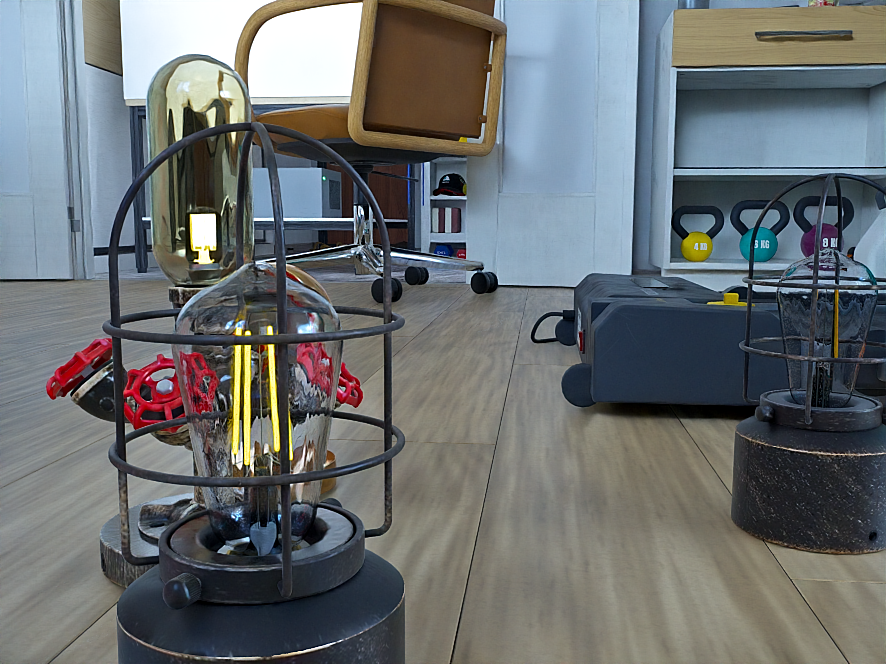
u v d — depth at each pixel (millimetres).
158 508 556
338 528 347
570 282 2868
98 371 536
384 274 347
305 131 2400
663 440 867
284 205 3929
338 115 2325
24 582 519
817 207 2900
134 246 4073
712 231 2702
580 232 2838
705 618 476
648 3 2899
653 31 2908
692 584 520
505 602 494
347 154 2439
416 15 2351
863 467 559
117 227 310
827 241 2656
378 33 2266
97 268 3640
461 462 784
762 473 587
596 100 2775
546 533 605
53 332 1691
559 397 1079
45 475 737
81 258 3245
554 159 2856
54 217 3104
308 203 3916
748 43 2493
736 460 617
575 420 953
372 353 1437
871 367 855
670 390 927
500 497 684
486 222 2942
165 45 3530
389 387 353
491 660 429
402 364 1326
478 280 2627
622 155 2764
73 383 562
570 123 2824
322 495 687
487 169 2919
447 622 469
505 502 672
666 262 2613
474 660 429
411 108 2420
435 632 458
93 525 617
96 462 778
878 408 581
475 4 2513
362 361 1354
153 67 3547
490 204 2929
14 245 3097
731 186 2920
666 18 2899
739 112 2888
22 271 3112
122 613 322
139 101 3577
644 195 2978
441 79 2482
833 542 565
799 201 2692
